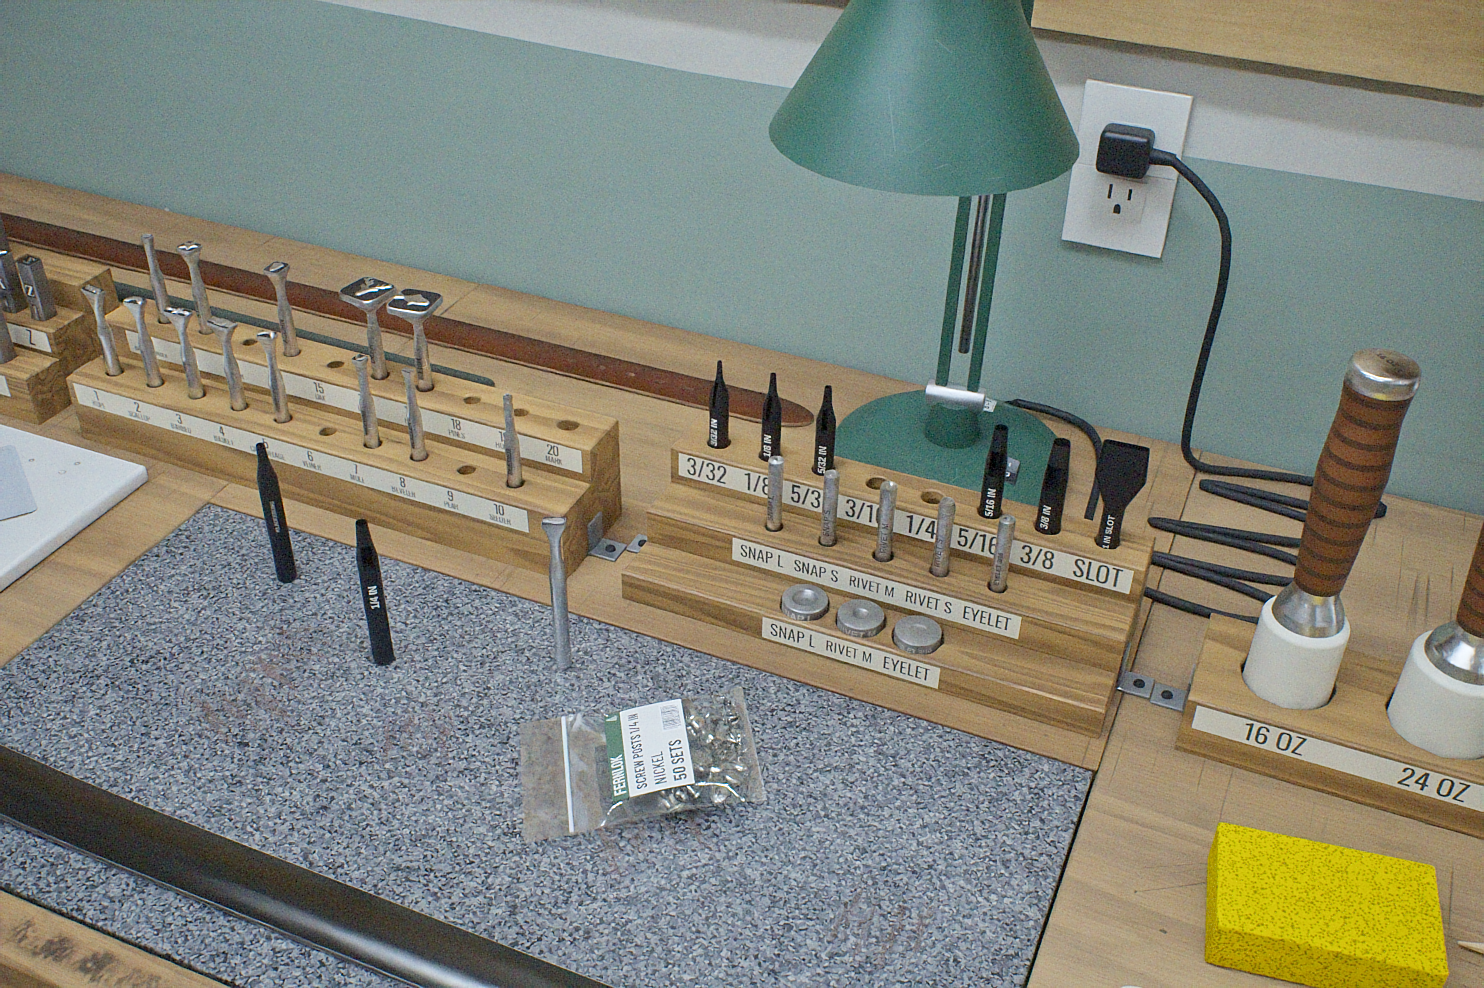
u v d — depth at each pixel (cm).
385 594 93.9
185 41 127.3
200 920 73.3
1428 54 88.0
